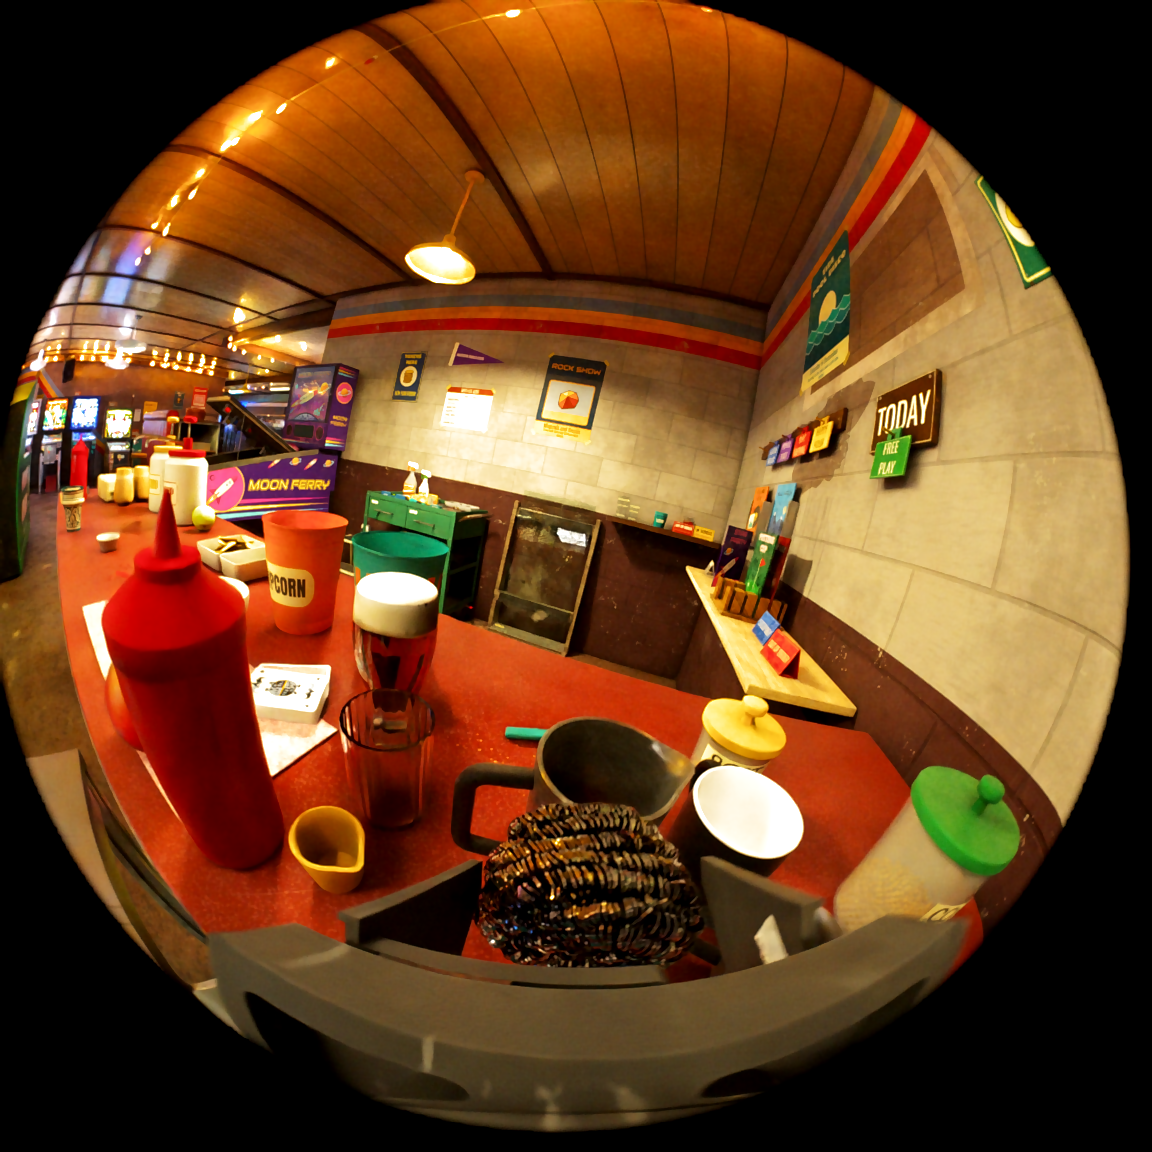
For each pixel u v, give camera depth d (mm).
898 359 536
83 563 298
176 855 98
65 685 529
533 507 2513
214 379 5962
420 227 1638
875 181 406
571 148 940
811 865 211
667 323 2056
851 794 302
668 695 502
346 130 695
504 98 650
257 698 260
